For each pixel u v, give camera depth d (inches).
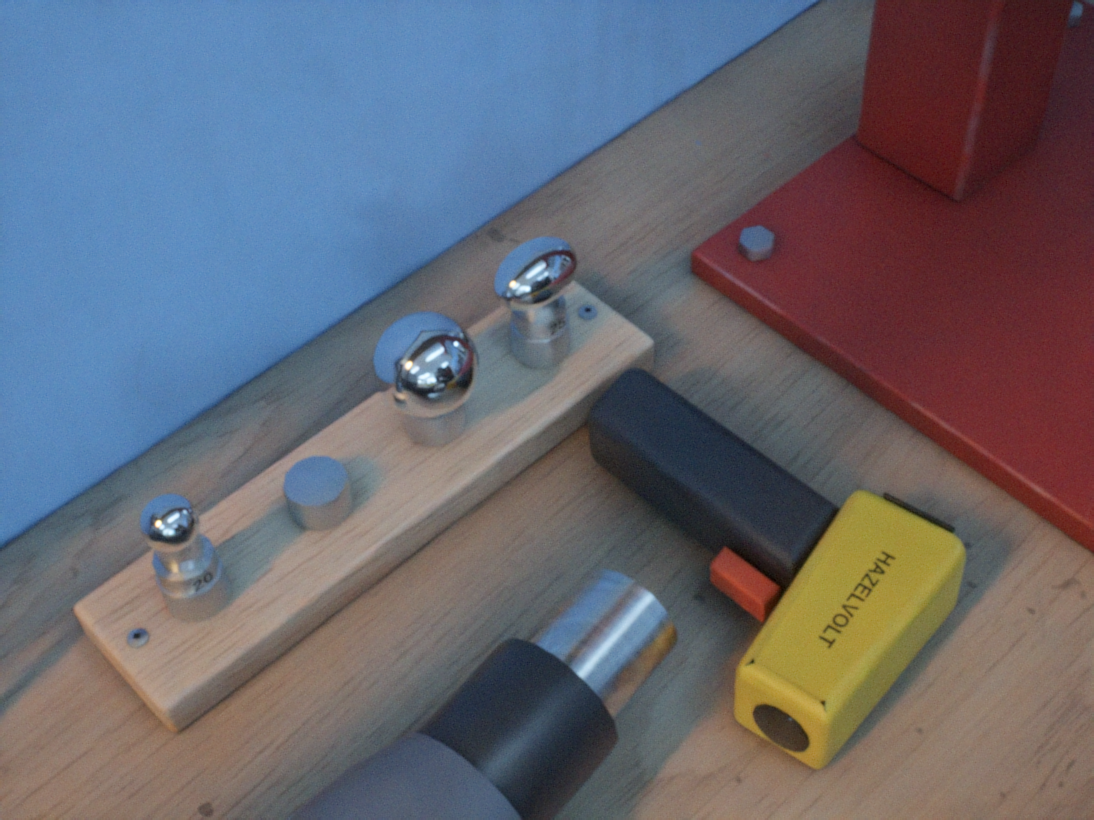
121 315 23.28
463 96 25.91
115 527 24.17
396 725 21.79
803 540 21.75
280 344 26.19
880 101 26.96
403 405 22.72
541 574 23.27
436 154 26.26
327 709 22.00
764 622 22.57
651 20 28.35
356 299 26.92
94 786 21.41
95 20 20.08
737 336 26.07
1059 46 26.17
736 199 28.15
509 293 23.33
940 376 24.61
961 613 22.52
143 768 21.55
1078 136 27.98
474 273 27.27
